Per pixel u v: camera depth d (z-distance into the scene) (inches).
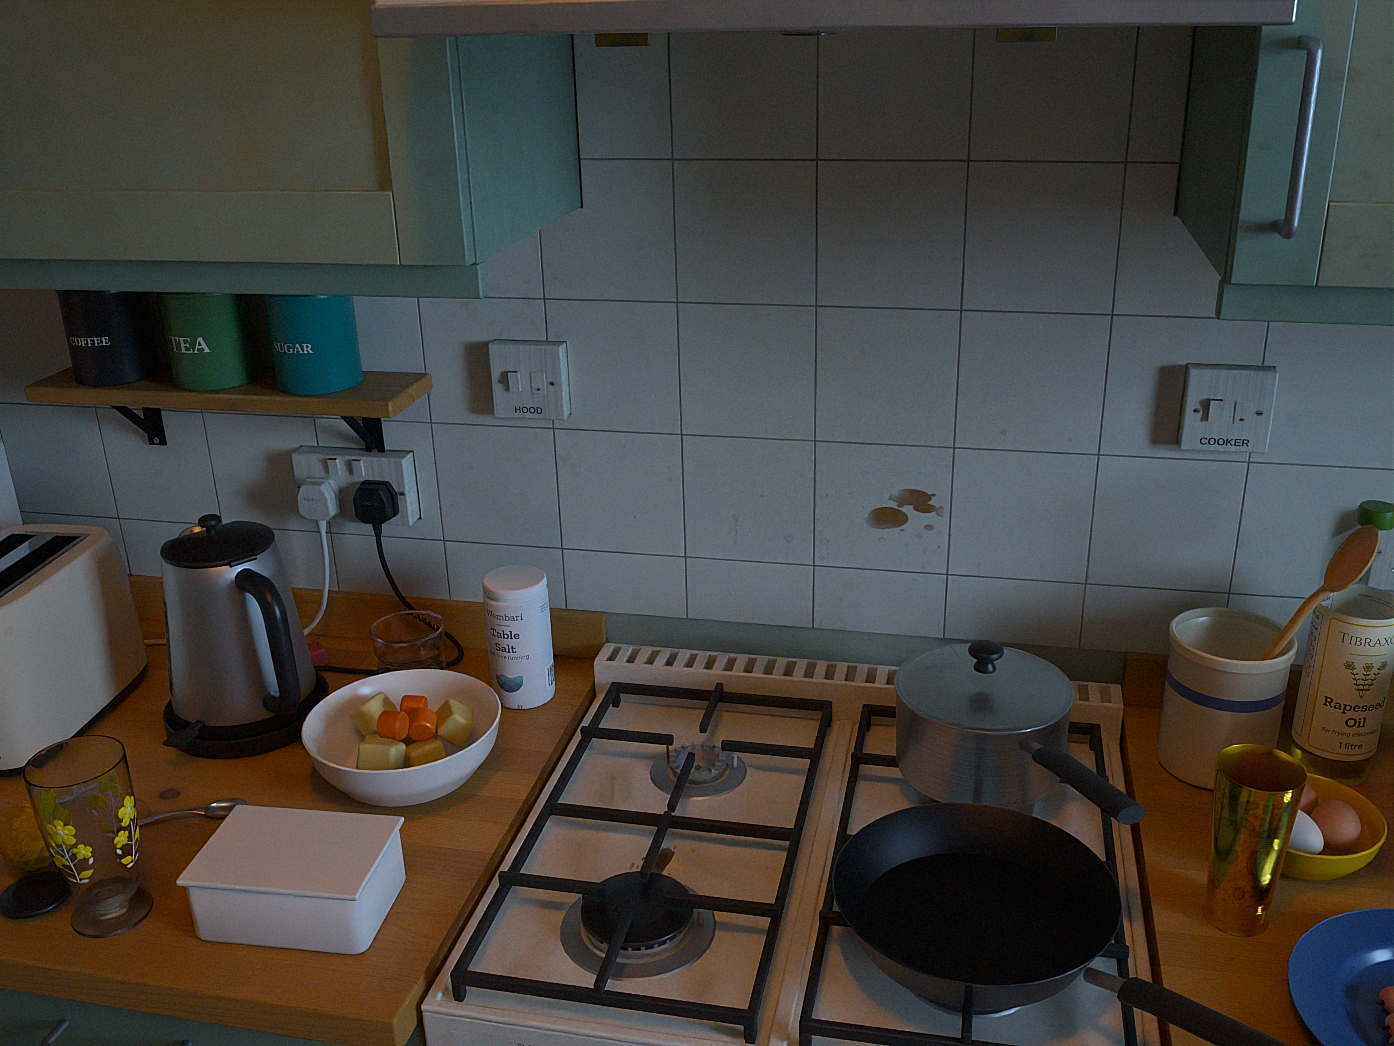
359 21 40.87
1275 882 42.46
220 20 41.81
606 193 53.66
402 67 40.83
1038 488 54.59
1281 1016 39.73
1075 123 48.80
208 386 56.47
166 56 42.67
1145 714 56.23
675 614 60.64
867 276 52.70
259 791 52.40
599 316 55.80
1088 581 55.71
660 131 52.22
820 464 56.26
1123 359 51.79
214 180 44.02
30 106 44.41
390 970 42.65
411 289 44.63
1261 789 43.35
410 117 41.41
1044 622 56.87
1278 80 35.73
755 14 32.57
